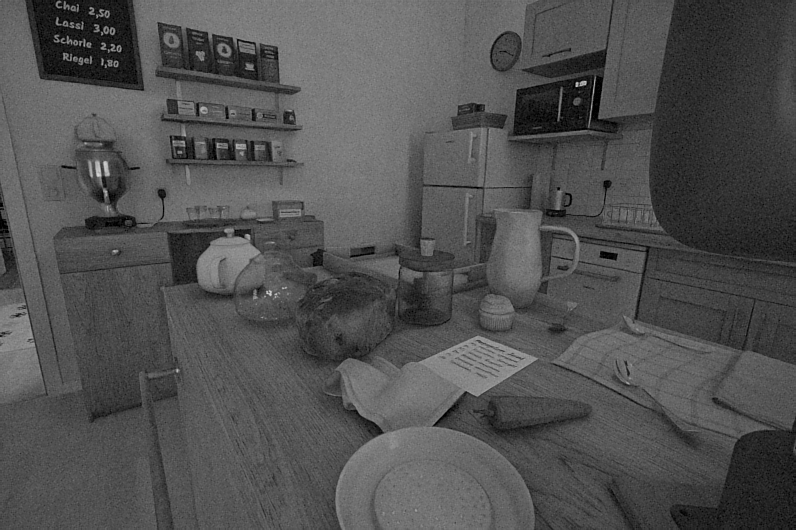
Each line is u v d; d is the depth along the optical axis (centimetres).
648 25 178.7
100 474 147.1
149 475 147.0
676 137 18.3
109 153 171.7
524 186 265.3
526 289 73.4
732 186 16.9
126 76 188.8
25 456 155.8
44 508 132.0
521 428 39.5
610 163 229.9
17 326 282.9
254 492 31.2
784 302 134.0
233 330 62.9
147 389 69.1
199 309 72.3
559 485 32.3
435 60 297.9
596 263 184.3
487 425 39.9
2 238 492.3
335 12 244.8
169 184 210.0
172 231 180.9
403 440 34.9
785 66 15.1
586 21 200.9
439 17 292.2
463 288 85.0
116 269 169.3
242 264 78.1
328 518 28.9
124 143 194.9
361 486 30.5
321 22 240.9
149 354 183.7
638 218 221.2
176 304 74.8
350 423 40.0
